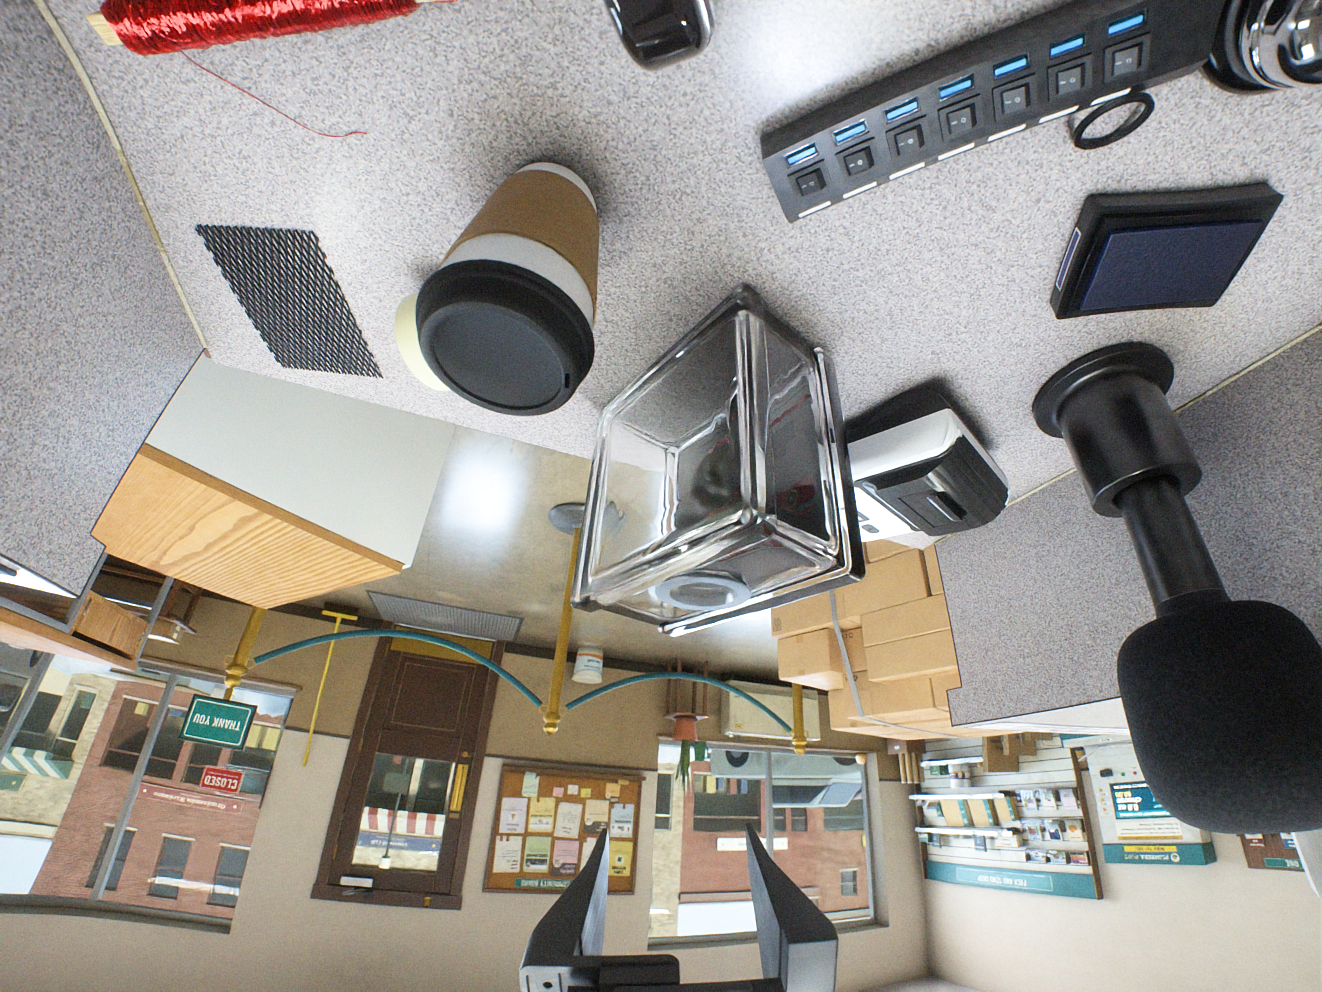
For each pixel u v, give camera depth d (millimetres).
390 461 1077
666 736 4845
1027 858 4153
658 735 4820
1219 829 181
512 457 2031
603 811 4342
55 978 2487
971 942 4440
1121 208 193
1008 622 412
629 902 4098
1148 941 3108
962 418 343
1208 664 191
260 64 169
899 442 313
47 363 188
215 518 863
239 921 3023
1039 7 145
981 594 444
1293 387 247
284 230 237
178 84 171
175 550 1027
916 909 5016
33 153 156
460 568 3125
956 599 469
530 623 4099
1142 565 254
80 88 165
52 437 200
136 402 255
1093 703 331
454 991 3353
